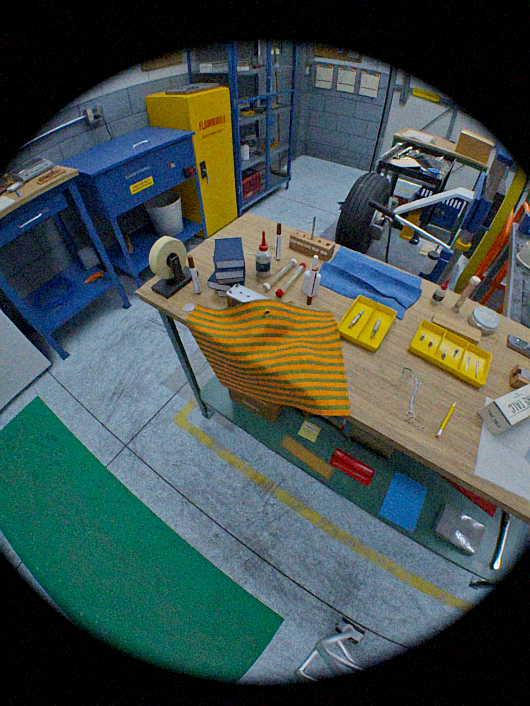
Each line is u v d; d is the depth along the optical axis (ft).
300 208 9.234
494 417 1.761
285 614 3.344
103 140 5.466
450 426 1.846
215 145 6.394
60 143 4.751
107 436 4.746
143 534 3.875
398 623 3.205
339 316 2.426
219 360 2.484
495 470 1.660
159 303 2.515
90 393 5.225
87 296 5.592
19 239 5.102
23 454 4.480
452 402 1.951
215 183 7.072
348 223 4.282
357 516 4.054
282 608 3.387
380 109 9.288
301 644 3.122
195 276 2.415
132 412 5.013
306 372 2.078
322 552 3.785
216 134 6.231
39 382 5.351
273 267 2.809
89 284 5.810
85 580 3.463
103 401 5.132
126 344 5.905
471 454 1.730
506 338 2.303
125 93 5.163
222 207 7.766
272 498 4.215
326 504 4.161
